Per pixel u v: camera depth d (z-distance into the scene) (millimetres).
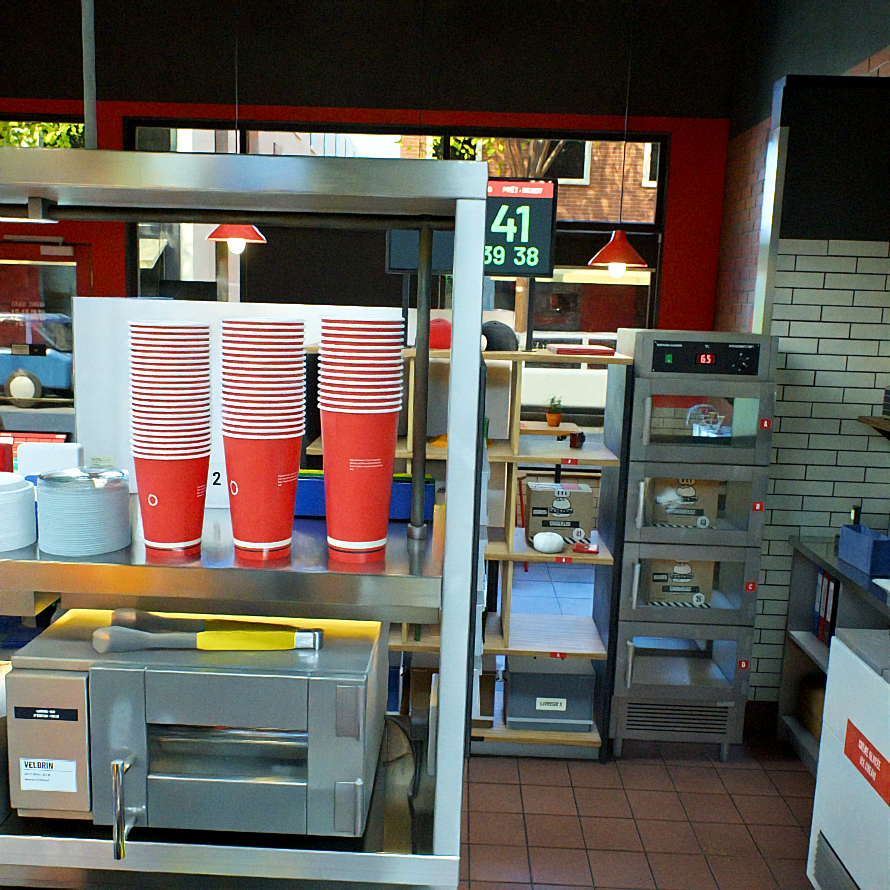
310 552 993
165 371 917
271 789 964
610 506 3640
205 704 951
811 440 3751
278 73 6393
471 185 859
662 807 3360
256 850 974
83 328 3928
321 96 6409
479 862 2994
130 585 931
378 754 1146
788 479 3782
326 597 927
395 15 6310
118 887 1097
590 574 6231
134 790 969
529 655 3594
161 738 987
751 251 5769
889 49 3956
